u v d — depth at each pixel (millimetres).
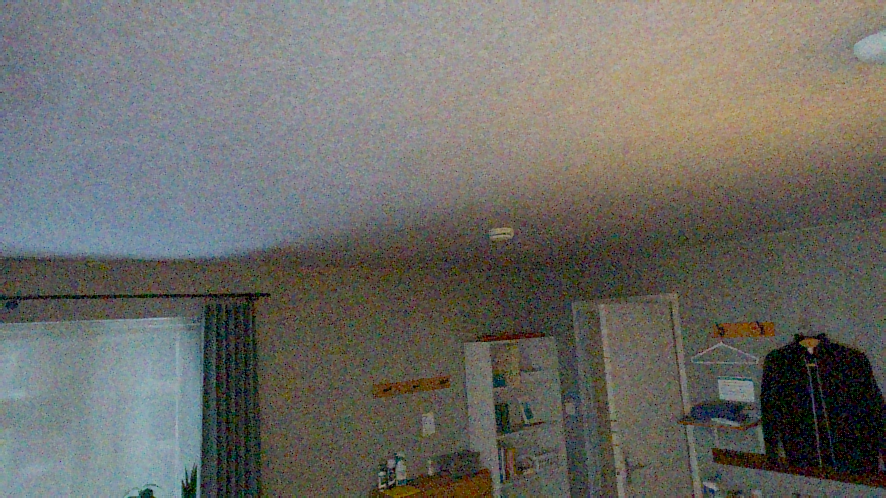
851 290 3107
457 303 4420
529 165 1626
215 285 3285
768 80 1133
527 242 3160
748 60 1037
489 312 4622
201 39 850
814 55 1035
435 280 4315
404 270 4146
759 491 3321
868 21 926
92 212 1872
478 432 4206
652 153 1584
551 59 981
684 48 973
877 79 1166
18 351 2776
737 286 3570
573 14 843
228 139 1273
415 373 4074
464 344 4367
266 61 928
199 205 1862
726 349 3608
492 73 1020
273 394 3405
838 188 2219
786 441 3140
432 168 1596
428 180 1721
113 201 1749
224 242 2577
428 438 4064
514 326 4780
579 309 4525
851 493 3078
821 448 3118
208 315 3118
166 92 1020
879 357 3003
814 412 3112
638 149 1538
